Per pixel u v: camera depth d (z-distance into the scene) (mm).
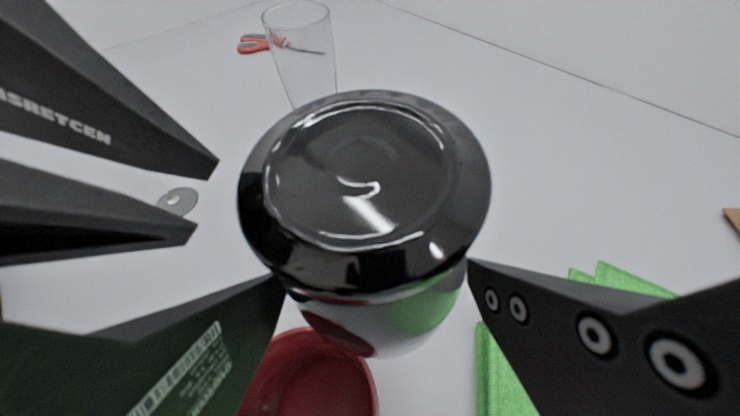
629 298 51
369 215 58
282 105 469
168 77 534
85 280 296
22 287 293
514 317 71
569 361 55
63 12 544
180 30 658
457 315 263
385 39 597
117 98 67
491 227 318
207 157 81
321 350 217
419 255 53
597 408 50
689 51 380
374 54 560
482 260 92
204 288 286
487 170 63
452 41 582
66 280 297
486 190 60
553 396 61
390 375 236
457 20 596
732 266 282
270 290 89
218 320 65
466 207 58
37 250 58
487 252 300
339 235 56
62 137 75
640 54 417
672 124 409
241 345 73
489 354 212
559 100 452
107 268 303
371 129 71
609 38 433
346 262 53
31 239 59
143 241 67
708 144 383
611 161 371
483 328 248
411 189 61
